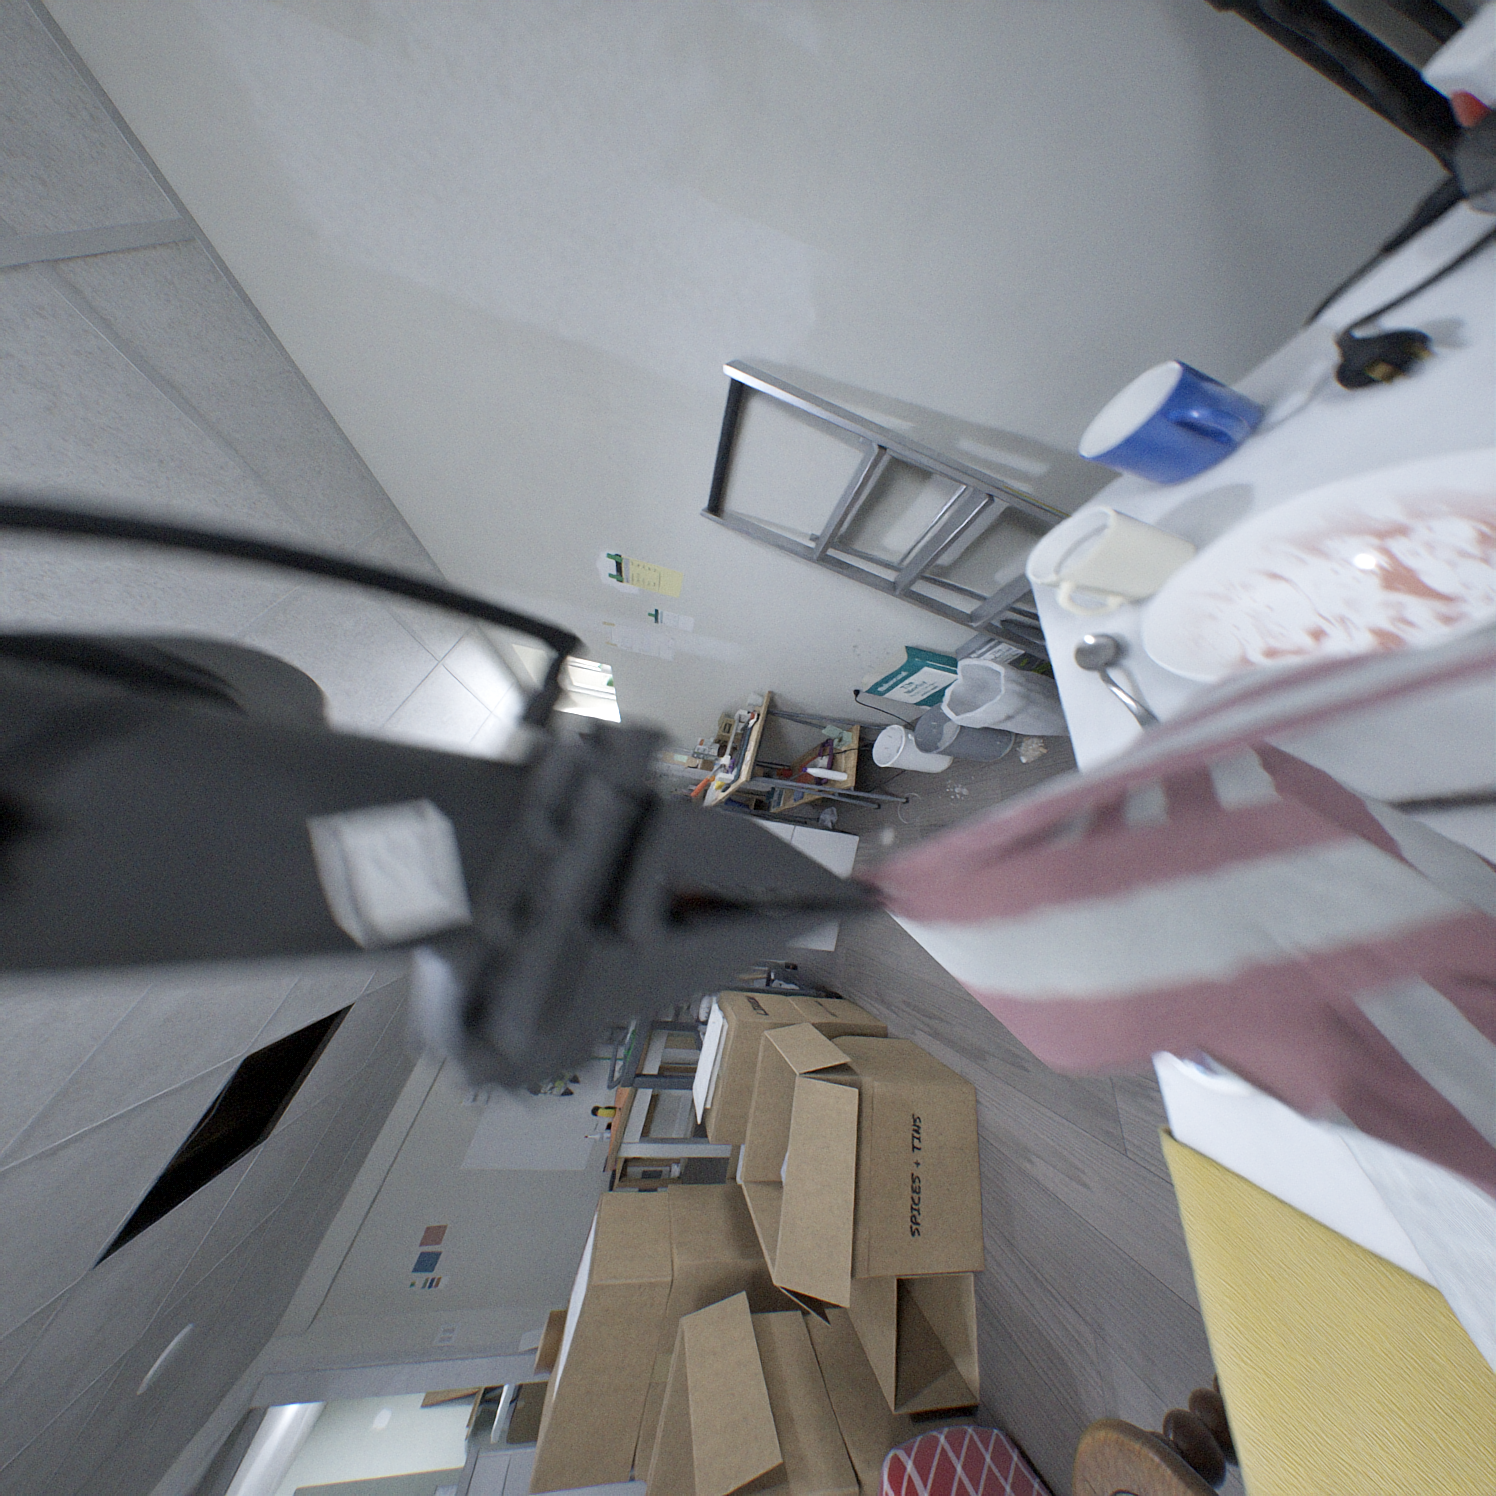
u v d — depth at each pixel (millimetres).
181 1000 1070
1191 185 490
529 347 741
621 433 869
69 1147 938
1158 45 415
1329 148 456
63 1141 920
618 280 638
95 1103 958
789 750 2841
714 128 496
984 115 464
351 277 679
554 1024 60
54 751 51
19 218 508
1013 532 971
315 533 973
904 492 911
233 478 794
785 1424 786
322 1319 2361
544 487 1026
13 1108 815
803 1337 937
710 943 76
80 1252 1051
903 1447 723
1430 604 205
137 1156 1107
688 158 519
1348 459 260
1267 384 324
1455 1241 150
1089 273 567
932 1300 993
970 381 702
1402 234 291
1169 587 279
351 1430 3901
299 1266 2275
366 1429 3921
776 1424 784
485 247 623
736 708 2241
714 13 429
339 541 1037
